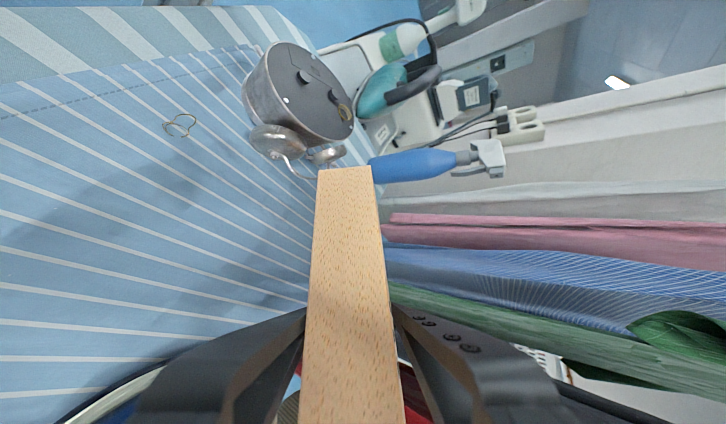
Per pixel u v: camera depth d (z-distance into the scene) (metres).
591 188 0.364
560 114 0.600
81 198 0.116
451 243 0.504
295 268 0.236
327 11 1.656
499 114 0.653
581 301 0.369
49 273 0.107
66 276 0.111
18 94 0.102
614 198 0.360
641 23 2.001
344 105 0.225
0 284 0.096
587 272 0.270
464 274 0.424
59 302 0.109
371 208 0.124
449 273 0.450
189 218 0.156
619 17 2.328
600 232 0.307
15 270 0.099
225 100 0.181
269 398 0.069
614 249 0.339
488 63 4.314
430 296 0.353
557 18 3.194
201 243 0.162
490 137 0.644
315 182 0.268
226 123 0.181
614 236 0.301
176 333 0.147
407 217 0.450
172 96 0.151
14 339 0.098
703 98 0.432
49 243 0.107
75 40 0.118
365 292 0.097
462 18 0.544
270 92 0.159
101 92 0.123
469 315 0.377
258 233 0.201
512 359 0.053
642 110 0.477
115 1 0.710
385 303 0.093
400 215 0.467
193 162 0.160
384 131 0.515
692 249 0.284
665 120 0.427
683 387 0.323
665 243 0.284
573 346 0.305
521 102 5.229
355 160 0.353
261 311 0.200
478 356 0.054
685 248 0.286
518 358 0.053
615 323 0.432
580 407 0.190
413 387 0.434
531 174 0.596
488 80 0.467
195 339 0.156
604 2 2.603
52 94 0.110
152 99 0.142
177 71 0.154
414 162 0.325
